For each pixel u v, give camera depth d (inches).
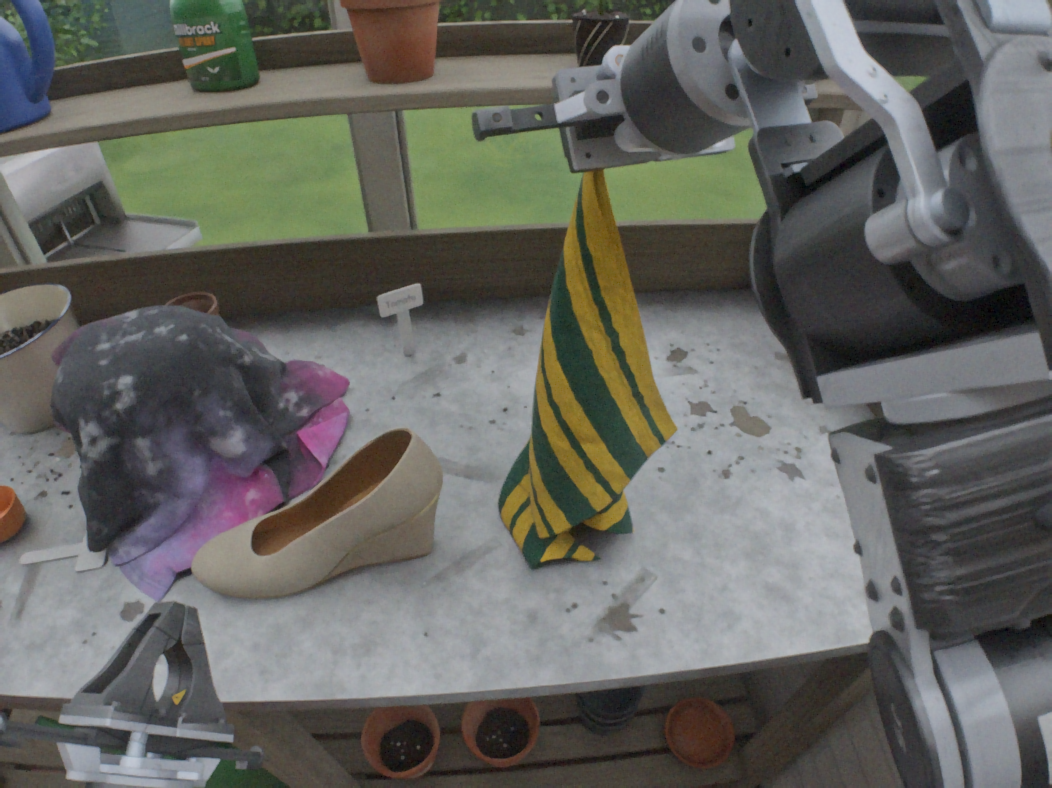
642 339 16.64
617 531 19.89
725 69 7.56
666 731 39.39
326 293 32.26
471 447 25.05
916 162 4.45
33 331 27.02
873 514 5.74
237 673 17.63
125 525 21.61
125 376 18.79
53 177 57.78
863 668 24.31
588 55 21.96
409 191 32.71
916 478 4.78
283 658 18.08
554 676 17.79
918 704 5.23
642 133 9.35
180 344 20.12
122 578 20.02
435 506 19.74
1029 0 4.19
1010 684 4.96
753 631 18.76
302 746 27.13
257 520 19.94
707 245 32.32
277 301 32.28
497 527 22.00
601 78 9.96
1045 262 3.82
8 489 21.31
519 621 19.18
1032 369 4.25
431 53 21.26
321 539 18.65
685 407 26.84
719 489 23.27
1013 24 4.16
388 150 30.32
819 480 23.53
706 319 32.09
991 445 4.54
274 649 18.30
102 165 63.37
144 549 20.54
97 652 17.84
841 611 19.16
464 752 39.47
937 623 4.94
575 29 21.69
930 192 4.45
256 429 21.87
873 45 5.21
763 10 6.18
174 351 19.81
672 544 21.38
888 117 4.49
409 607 19.54
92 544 19.87
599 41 21.43
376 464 20.15
